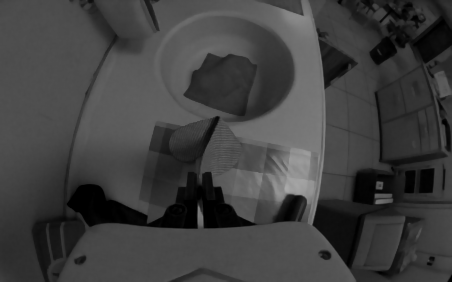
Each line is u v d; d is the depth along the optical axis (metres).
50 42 0.182
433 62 1.460
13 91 0.122
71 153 0.331
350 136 1.373
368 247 0.502
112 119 0.392
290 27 0.496
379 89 1.429
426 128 0.689
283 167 0.392
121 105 0.401
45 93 0.215
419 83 0.757
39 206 0.201
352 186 1.270
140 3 0.254
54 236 0.217
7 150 0.120
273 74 0.577
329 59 0.628
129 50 0.439
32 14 0.097
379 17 2.175
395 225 0.427
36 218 0.181
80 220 0.311
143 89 0.414
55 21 0.168
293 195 0.379
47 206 0.230
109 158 0.371
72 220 0.284
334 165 1.302
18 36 0.089
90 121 0.382
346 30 1.743
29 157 0.185
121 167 0.369
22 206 0.144
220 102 0.578
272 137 0.407
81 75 0.321
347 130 1.385
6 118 0.114
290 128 0.415
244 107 0.584
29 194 0.175
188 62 0.603
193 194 0.098
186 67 0.600
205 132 0.383
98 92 0.391
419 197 0.776
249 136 0.404
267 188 0.380
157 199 0.360
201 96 0.572
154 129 0.393
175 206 0.089
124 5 0.235
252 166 0.389
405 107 0.997
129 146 0.381
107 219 0.295
